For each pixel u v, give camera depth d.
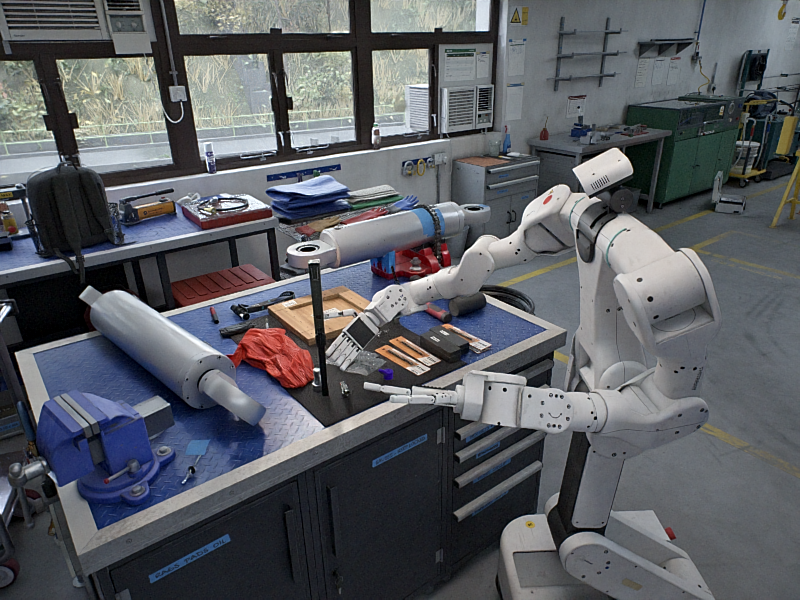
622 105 6.424
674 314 1.016
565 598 1.782
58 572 2.161
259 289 2.286
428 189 5.090
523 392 1.042
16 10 3.010
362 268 2.486
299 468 1.392
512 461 2.048
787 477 2.561
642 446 1.125
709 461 2.662
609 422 1.097
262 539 1.436
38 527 2.362
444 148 5.048
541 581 1.810
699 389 1.102
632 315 1.023
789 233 5.637
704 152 6.575
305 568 1.566
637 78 6.424
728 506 2.409
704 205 6.598
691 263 0.987
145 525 1.183
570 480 1.503
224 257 4.125
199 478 1.308
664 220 6.095
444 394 1.019
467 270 1.571
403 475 1.696
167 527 1.217
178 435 1.452
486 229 5.099
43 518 2.407
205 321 2.039
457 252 5.140
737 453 2.710
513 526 1.838
